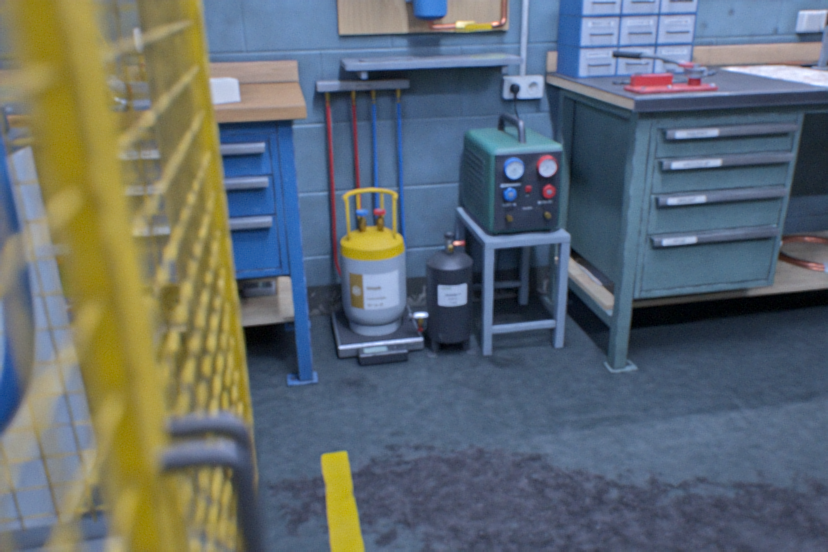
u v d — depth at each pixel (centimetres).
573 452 196.6
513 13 253.8
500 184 229.0
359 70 238.1
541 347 254.3
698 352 248.9
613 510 174.6
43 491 142.2
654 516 172.4
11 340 81.7
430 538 166.7
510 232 242.2
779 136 217.5
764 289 249.4
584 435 204.0
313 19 241.9
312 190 263.3
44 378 148.2
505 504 177.3
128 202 35.6
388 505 177.6
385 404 221.0
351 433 206.8
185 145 65.3
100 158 30.9
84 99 29.5
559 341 253.0
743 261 231.7
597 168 246.5
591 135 249.0
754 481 183.9
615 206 235.5
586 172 255.8
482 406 219.0
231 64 239.6
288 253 216.8
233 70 240.4
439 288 239.2
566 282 244.7
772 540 164.3
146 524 37.4
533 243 236.9
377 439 203.8
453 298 239.8
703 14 267.2
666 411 214.8
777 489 180.8
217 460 37.5
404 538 166.9
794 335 259.7
